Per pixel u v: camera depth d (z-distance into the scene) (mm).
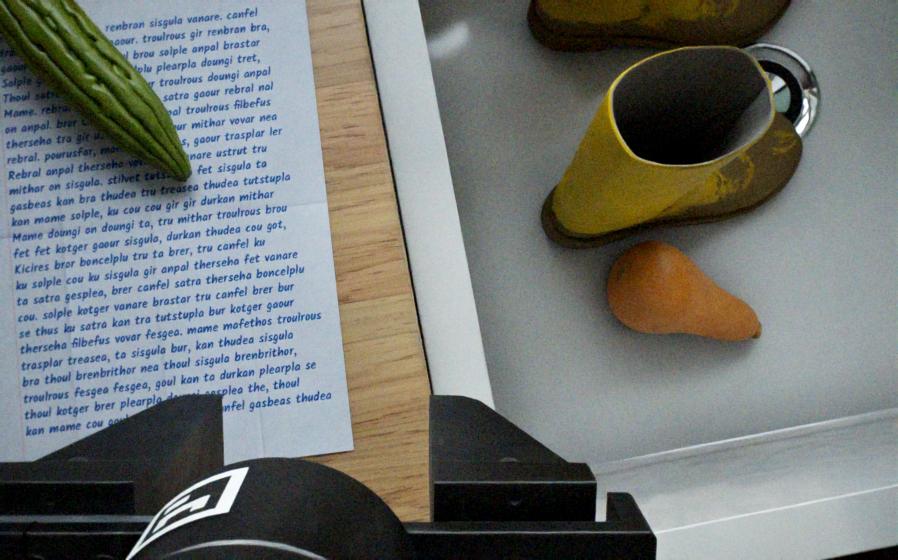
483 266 689
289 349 427
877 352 691
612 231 648
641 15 660
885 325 693
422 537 178
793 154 673
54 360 423
